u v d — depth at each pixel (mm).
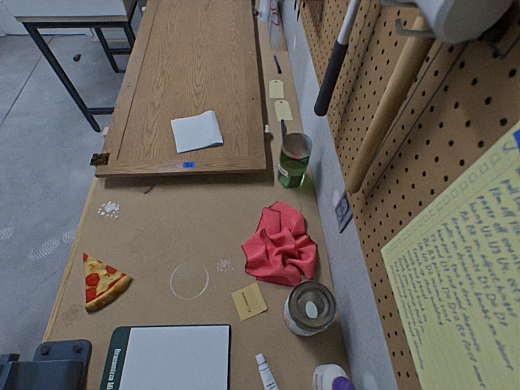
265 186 924
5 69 2654
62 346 657
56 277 1646
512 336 217
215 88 1099
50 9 1480
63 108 2394
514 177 210
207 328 683
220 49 1239
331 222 759
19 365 559
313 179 942
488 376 240
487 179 234
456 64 265
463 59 256
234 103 1056
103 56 2795
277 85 1197
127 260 783
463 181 260
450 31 208
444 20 201
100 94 2498
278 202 885
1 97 2450
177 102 1052
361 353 585
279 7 1562
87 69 2681
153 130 975
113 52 2496
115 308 717
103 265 765
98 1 1462
